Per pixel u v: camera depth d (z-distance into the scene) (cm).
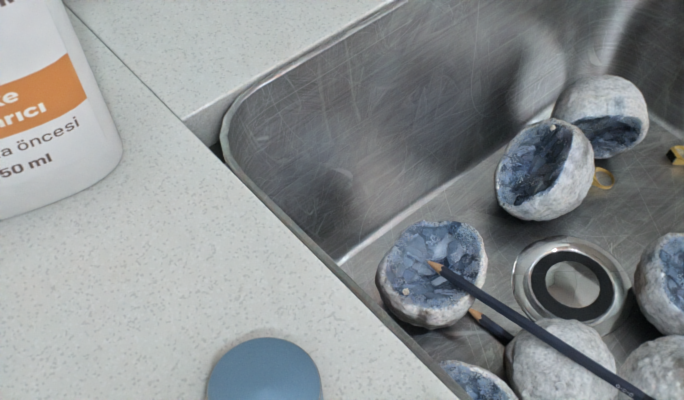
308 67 43.5
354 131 50.6
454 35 51.8
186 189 37.3
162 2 45.4
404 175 59.0
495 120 64.0
